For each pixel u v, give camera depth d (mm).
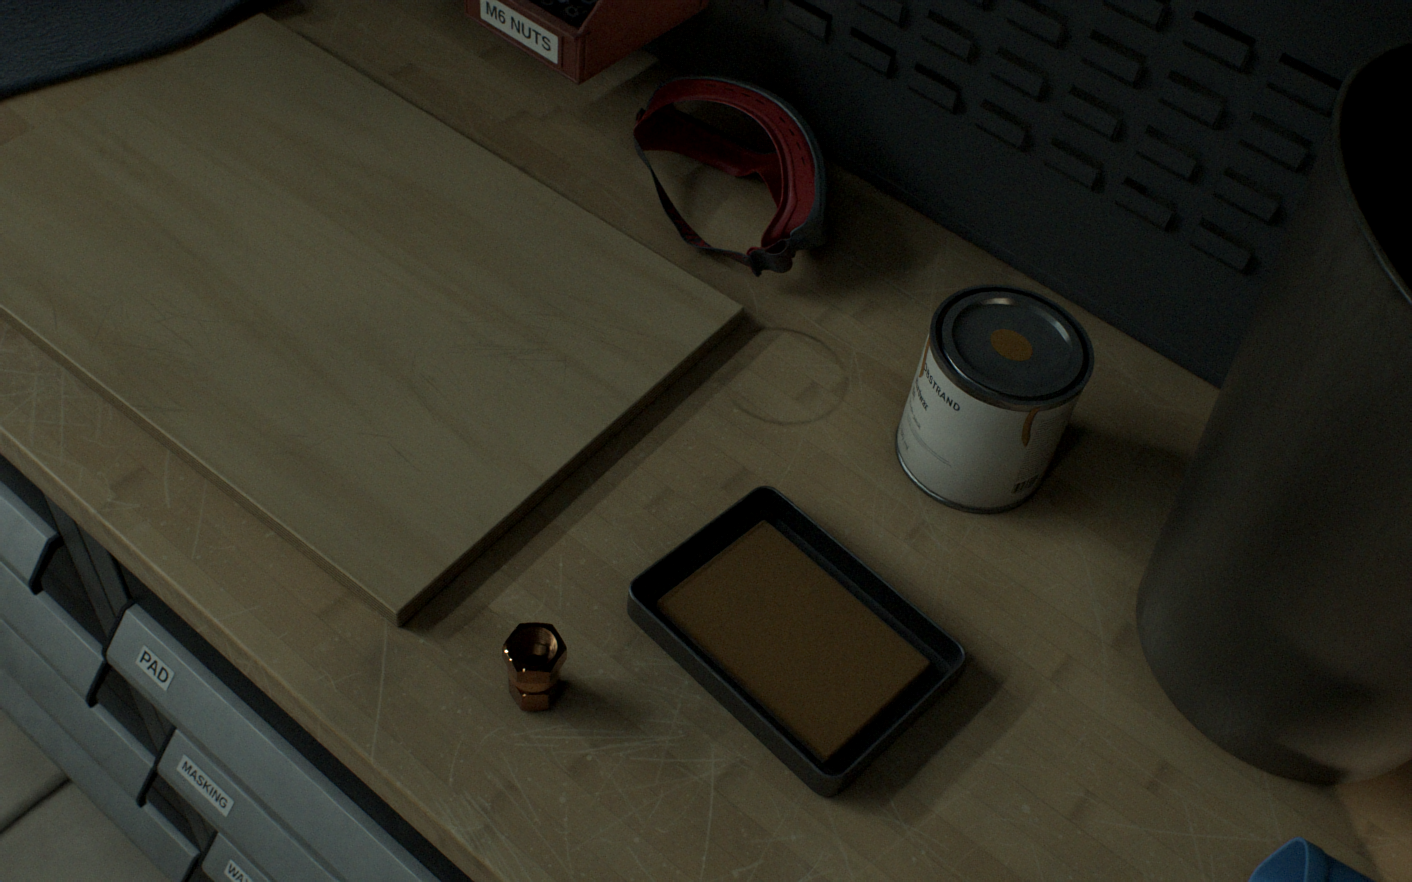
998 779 685
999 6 821
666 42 1019
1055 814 677
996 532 785
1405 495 525
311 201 873
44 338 776
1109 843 670
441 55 1009
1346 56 707
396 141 919
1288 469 584
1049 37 805
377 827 764
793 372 847
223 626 690
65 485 733
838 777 652
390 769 652
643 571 714
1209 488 657
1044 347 752
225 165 885
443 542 719
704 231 920
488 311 829
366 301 823
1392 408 516
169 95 923
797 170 869
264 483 730
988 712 709
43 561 864
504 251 864
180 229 843
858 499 789
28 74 935
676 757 673
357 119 929
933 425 762
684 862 639
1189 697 707
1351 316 529
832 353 861
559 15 927
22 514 872
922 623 721
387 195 884
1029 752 697
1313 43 714
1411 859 683
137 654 829
